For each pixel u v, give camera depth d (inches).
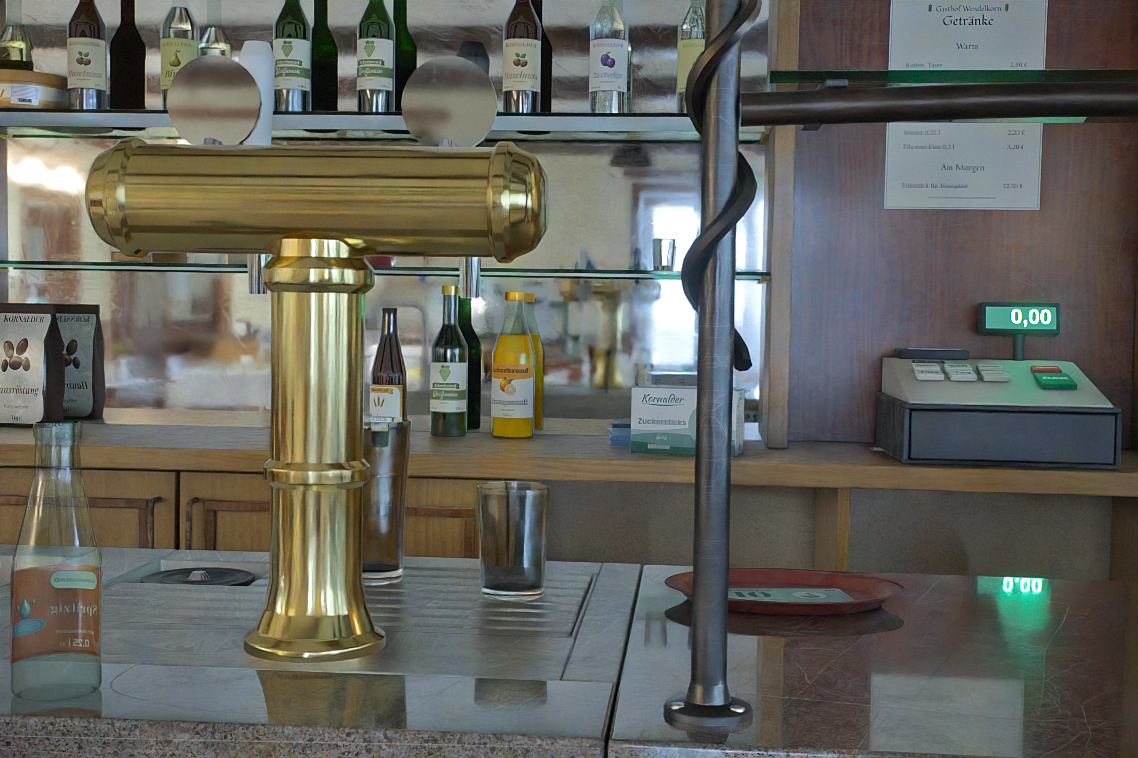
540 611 46.90
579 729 33.21
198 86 41.78
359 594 40.56
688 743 32.37
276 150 39.61
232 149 39.76
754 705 35.53
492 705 35.10
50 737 33.63
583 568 54.11
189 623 44.04
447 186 38.52
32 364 111.24
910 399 95.54
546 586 50.95
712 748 32.25
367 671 38.23
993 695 36.96
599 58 106.11
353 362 39.96
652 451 98.71
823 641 42.67
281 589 39.87
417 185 38.60
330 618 39.65
